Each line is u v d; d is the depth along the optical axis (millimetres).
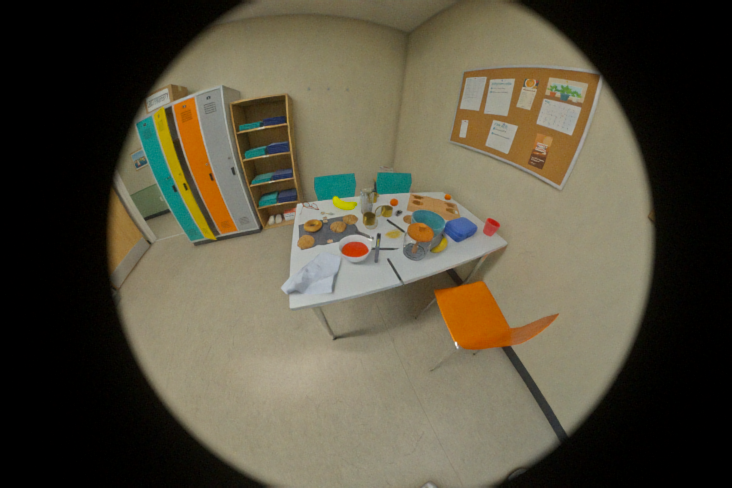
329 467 331
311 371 794
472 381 777
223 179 1196
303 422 524
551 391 465
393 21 869
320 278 573
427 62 1077
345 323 1110
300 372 772
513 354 837
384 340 1035
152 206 1609
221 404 425
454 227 835
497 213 967
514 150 719
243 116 1134
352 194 1510
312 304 500
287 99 1082
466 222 894
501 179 877
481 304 835
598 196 342
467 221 905
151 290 738
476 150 986
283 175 1589
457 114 1033
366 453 429
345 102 1548
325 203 1056
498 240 913
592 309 374
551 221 611
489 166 939
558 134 441
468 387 747
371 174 2357
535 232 717
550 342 583
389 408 664
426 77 1182
